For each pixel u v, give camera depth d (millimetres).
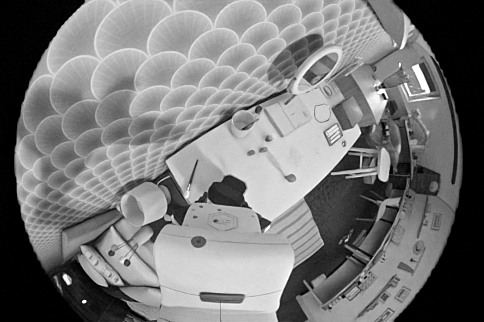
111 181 261
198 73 171
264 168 490
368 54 289
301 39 162
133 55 65
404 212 745
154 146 316
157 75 120
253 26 107
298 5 61
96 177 176
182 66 135
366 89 462
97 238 515
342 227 1389
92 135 99
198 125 398
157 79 127
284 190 497
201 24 77
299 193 504
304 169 508
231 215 158
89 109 66
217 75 205
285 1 55
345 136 544
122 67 67
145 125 205
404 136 997
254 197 484
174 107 224
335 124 534
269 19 96
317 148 518
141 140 239
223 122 528
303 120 478
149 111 178
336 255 1389
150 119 201
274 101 501
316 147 517
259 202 486
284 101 475
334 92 538
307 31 133
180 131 351
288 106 476
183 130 359
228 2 53
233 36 119
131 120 159
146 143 268
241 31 113
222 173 475
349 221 1409
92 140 105
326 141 525
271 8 72
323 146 522
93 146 115
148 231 566
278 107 471
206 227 125
